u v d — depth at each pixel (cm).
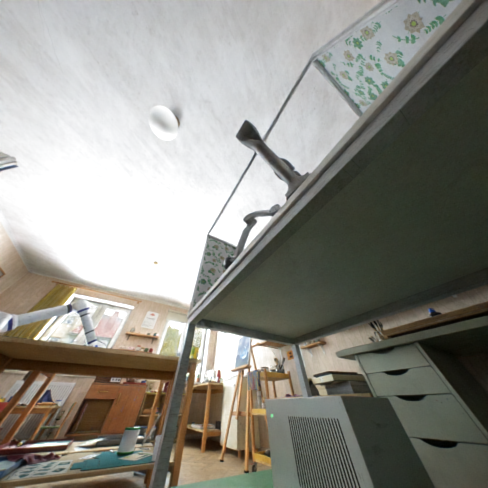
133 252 301.0
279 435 55.8
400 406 79.7
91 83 143.9
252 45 128.7
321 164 38.5
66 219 248.2
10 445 135.2
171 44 128.4
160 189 213.9
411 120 27.8
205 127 166.5
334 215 46.7
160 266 330.8
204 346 443.6
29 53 131.7
